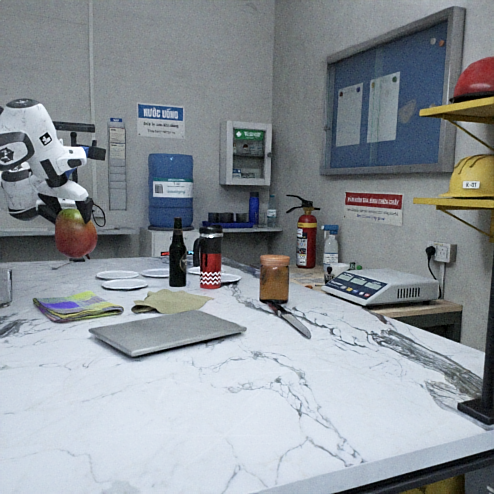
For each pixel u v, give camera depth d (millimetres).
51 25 2833
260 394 822
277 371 925
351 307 1437
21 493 551
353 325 1249
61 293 1538
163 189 2866
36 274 1843
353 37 2580
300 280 2415
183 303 1388
